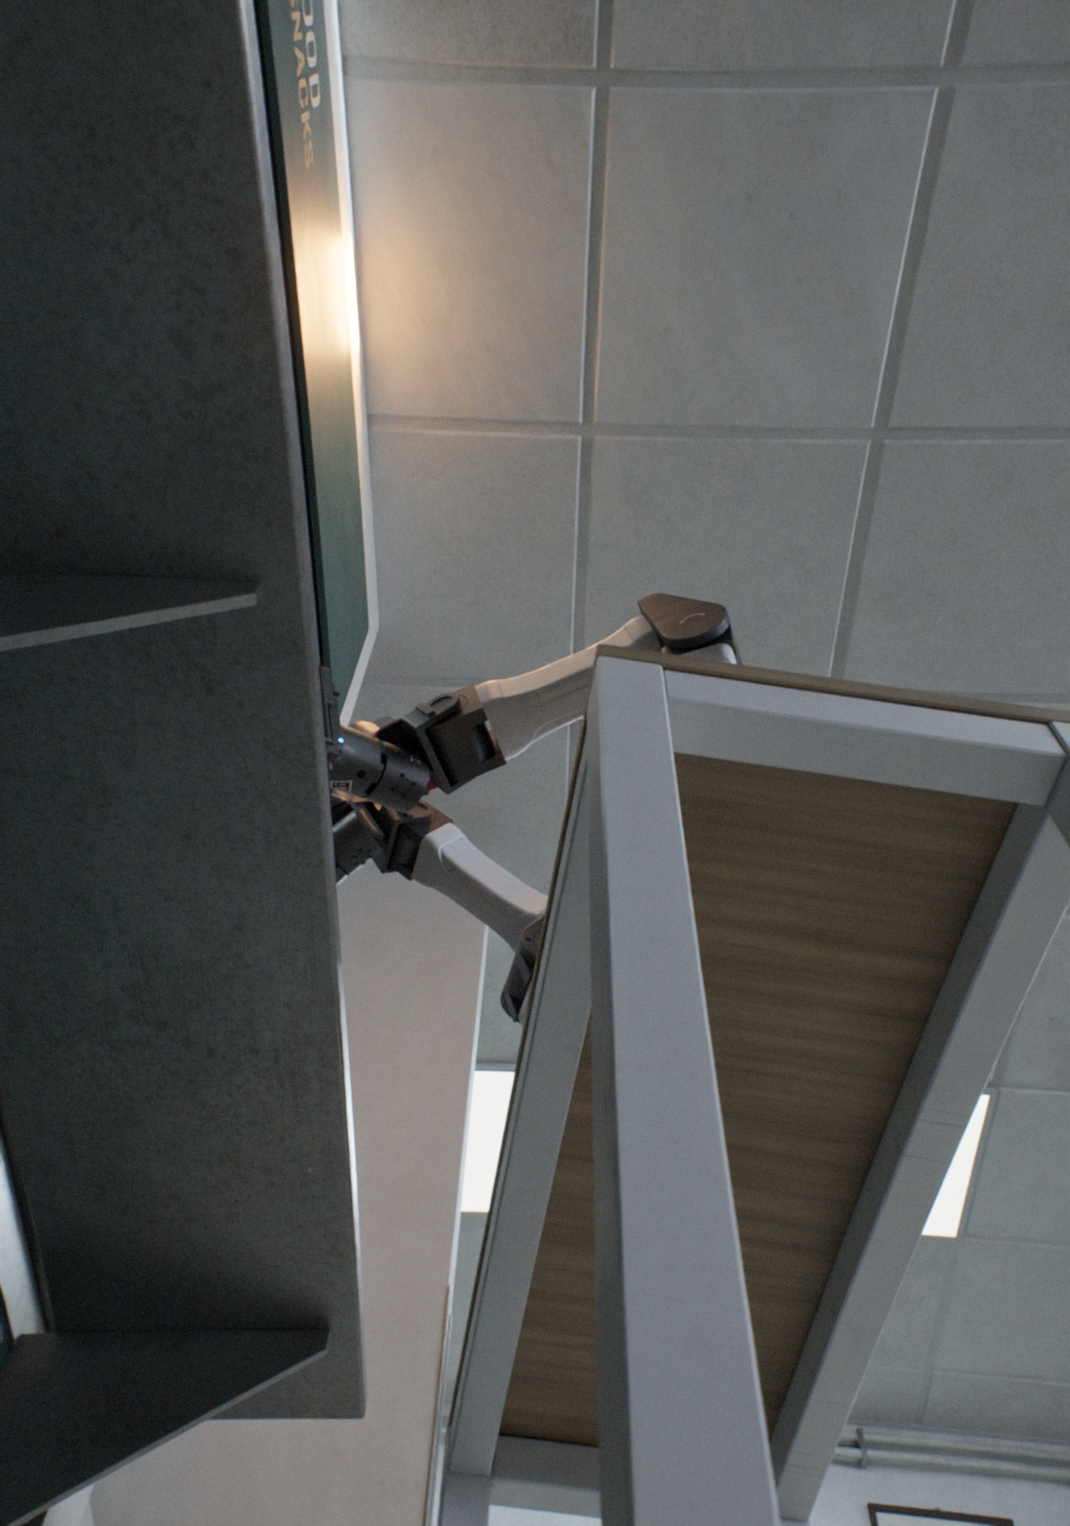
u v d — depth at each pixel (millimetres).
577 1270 992
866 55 2284
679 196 2392
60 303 687
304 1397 1178
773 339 2518
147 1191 1044
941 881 794
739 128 2337
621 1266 376
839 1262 963
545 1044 824
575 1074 838
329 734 1072
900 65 2292
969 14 2261
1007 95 2316
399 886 3075
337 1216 1059
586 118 2332
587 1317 1019
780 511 2697
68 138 648
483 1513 1038
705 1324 365
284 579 764
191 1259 1086
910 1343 4108
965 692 2923
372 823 1438
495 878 1414
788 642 2855
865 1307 946
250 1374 1097
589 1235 971
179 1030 955
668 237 2427
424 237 2434
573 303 2487
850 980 837
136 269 677
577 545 2750
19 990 936
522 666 2898
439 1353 2058
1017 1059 3492
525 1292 949
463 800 3093
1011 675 2891
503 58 2290
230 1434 1955
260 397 708
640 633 1180
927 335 2514
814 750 704
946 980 828
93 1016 948
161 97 638
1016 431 2615
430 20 2266
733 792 763
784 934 819
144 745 827
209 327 690
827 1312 978
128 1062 972
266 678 799
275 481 733
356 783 1141
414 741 1195
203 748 827
